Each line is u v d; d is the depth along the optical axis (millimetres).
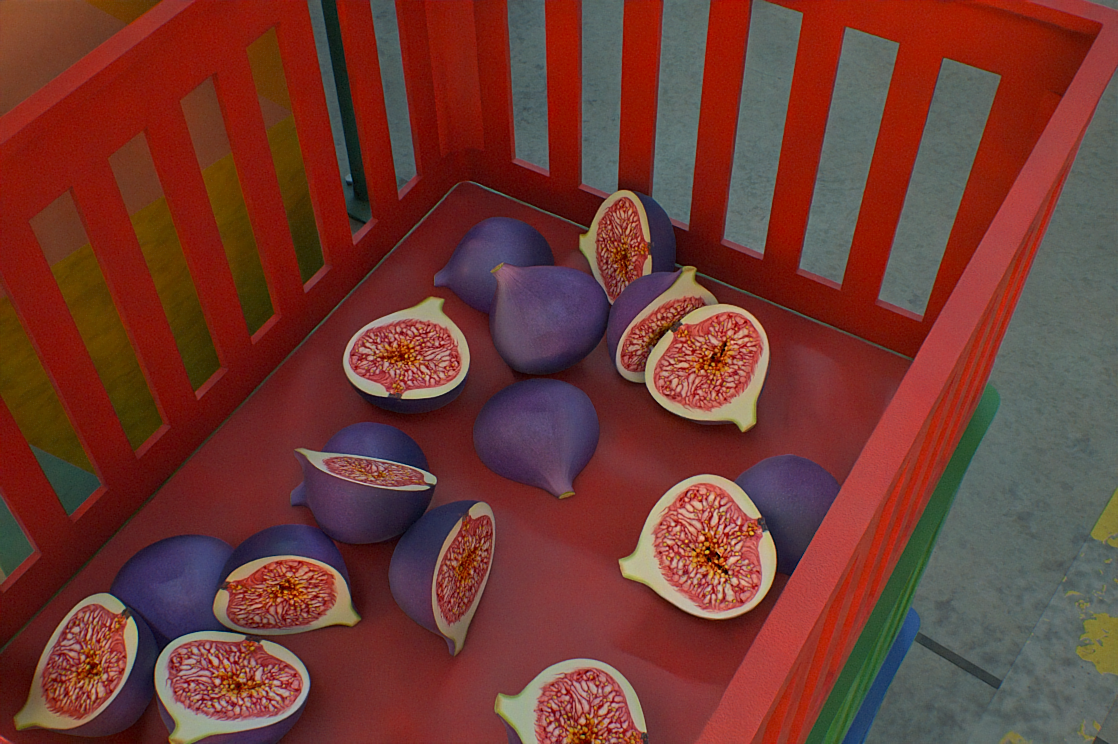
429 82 635
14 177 434
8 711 501
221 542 531
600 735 466
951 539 1024
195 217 522
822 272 1218
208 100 576
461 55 635
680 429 585
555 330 568
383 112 610
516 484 567
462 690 504
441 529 487
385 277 651
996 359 1145
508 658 512
